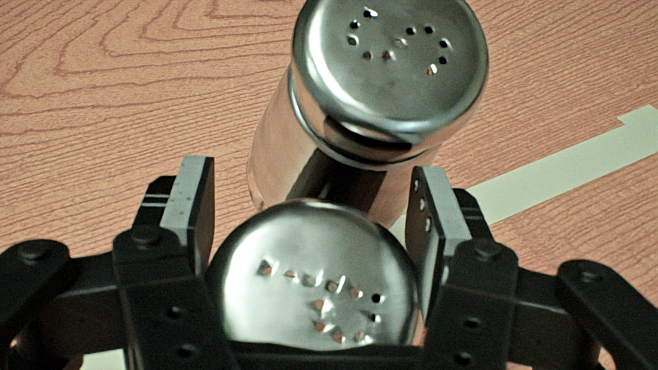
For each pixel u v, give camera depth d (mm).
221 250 160
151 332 102
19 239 361
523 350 138
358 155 190
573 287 130
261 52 474
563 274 134
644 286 338
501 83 449
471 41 180
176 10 512
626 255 351
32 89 448
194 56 471
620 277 134
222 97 441
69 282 129
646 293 335
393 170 198
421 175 169
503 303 115
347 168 197
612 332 119
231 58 469
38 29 497
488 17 503
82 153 406
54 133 418
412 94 173
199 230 149
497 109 431
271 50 475
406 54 175
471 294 117
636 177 390
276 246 159
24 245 126
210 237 172
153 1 521
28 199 381
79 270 132
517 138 412
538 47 477
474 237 154
